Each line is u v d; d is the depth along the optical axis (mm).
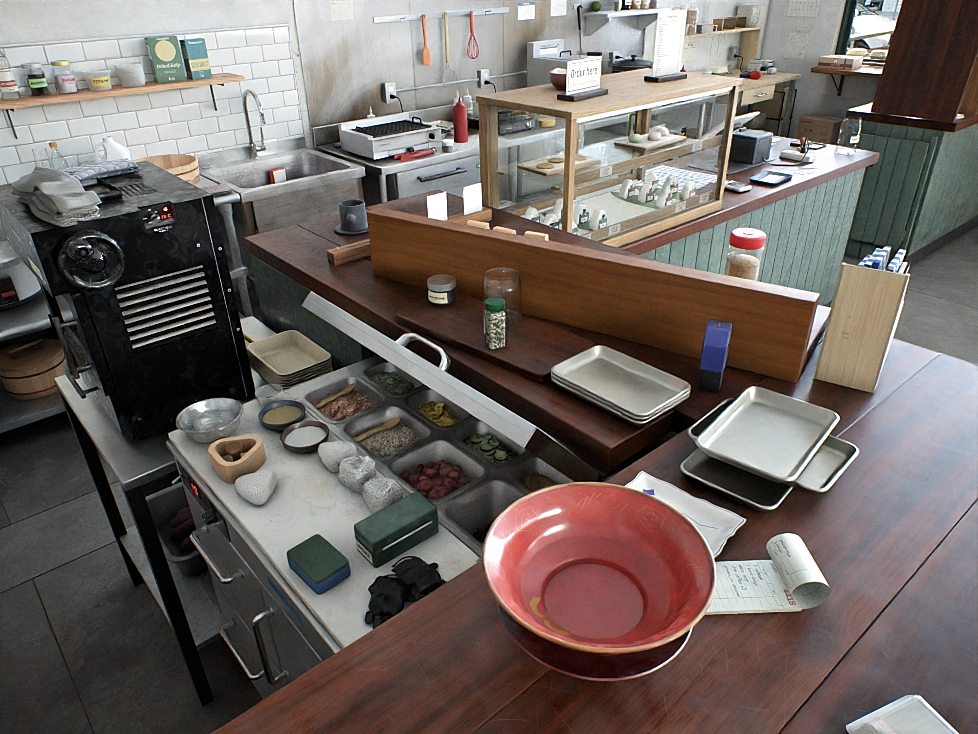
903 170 4315
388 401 1636
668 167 3354
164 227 1560
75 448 3064
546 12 4730
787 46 6336
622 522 900
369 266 1963
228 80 3389
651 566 864
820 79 6221
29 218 1482
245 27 3535
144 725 1934
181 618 1815
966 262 4665
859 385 1351
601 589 858
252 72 3639
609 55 5255
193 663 1896
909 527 1029
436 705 799
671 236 2599
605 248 2045
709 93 2476
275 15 3614
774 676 821
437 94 4413
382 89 4150
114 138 3341
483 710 792
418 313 1644
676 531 854
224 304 1719
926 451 1184
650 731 766
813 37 6147
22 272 2951
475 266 1696
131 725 1934
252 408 1604
